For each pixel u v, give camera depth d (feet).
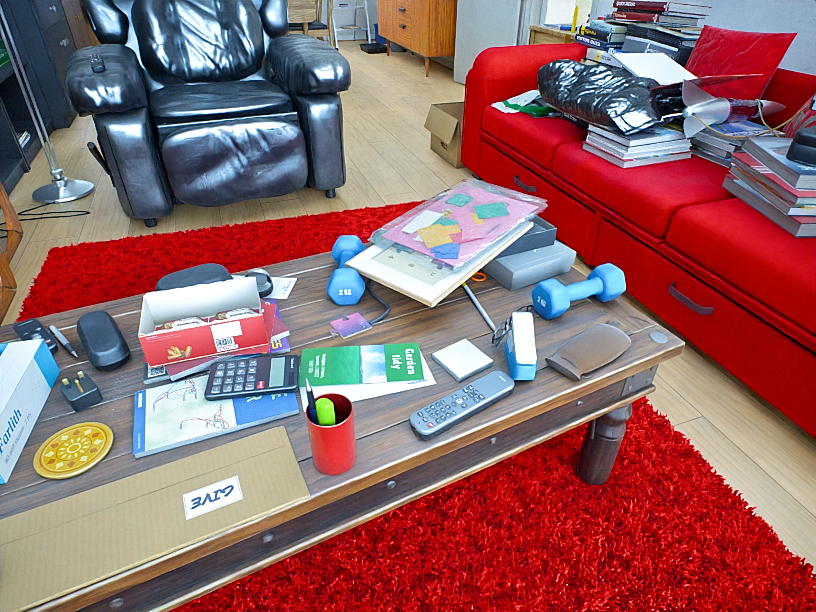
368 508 2.618
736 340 4.625
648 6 7.518
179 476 2.291
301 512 2.256
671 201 5.044
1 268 5.817
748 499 3.896
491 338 3.165
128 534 2.065
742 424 4.513
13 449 2.363
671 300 5.252
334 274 3.343
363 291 3.381
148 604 2.219
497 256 3.633
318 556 3.399
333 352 3.022
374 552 3.420
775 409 4.666
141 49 7.769
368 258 3.514
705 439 4.370
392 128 11.728
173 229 7.463
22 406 2.477
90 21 7.921
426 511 3.661
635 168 5.700
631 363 2.984
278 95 7.625
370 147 10.603
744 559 3.419
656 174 5.535
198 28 7.999
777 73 6.447
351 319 3.284
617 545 3.491
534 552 3.440
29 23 10.276
